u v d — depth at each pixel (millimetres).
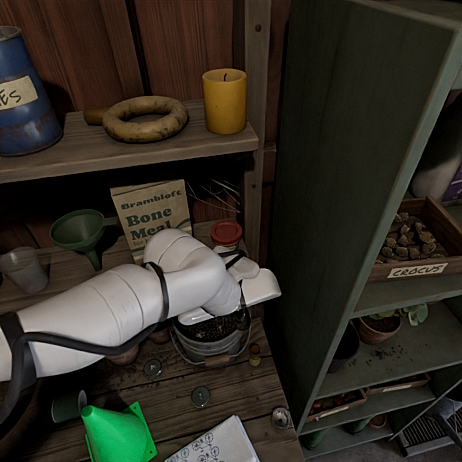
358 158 383
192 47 600
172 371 845
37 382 771
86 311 258
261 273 547
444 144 618
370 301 525
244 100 445
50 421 761
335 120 423
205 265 340
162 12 553
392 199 340
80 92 611
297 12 484
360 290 456
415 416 1185
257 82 489
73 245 554
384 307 519
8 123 401
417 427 1434
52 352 237
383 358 835
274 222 802
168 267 350
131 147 442
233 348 795
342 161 422
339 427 1370
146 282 303
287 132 608
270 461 694
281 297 852
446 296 541
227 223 668
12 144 418
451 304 929
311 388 717
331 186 464
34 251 715
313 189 530
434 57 254
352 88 373
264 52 462
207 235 739
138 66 521
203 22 576
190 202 845
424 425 1474
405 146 302
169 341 906
